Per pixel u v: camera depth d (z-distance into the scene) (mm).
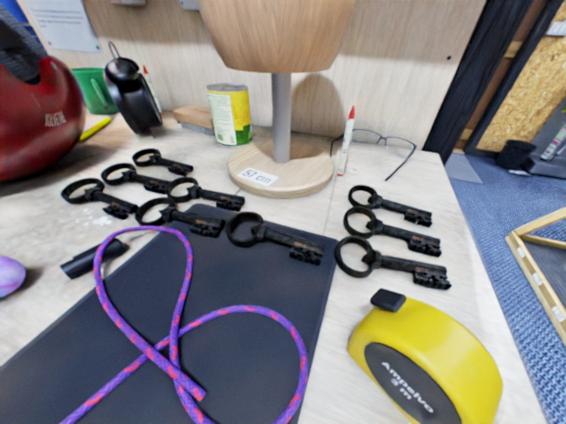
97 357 151
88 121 523
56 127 297
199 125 470
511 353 167
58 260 216
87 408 128
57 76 295
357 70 428
